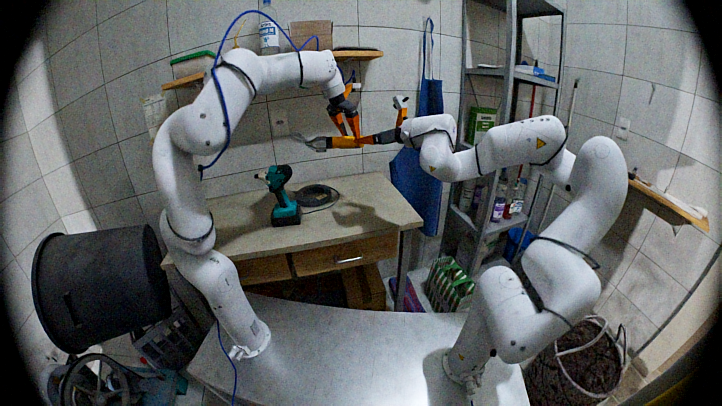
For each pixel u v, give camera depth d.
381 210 0.860
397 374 0.476
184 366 0.915
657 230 0.590
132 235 0.704
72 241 0.484
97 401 0.308
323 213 0.855
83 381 0.315
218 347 0.513
